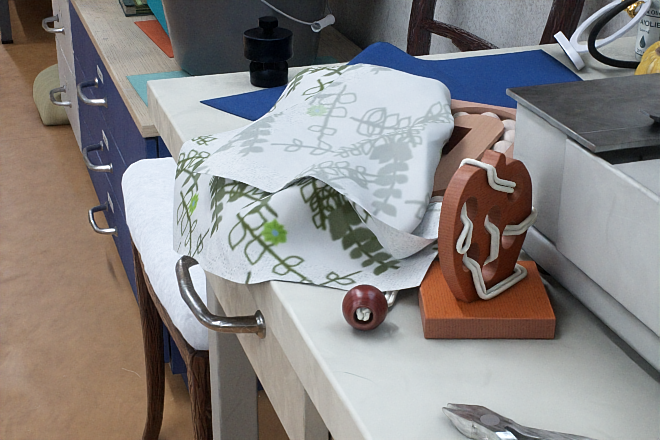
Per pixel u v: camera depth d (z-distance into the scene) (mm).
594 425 542
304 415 745
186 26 1846
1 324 2172
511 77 1045
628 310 577
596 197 592
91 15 2310
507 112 830
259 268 692
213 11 1804
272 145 774
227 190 750
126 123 1899
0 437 1837
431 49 1808
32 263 2410
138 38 2151
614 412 552
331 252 700
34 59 3796
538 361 595
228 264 704
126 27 2224
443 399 562
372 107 808
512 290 639
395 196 689
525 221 643
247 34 1009
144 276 1518
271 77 1014
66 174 2867
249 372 1117
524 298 630
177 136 918
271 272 686
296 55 1880
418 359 597
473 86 1015
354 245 703
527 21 1492
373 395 565
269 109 961
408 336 618
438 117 778
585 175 600
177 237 829
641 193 551
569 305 651
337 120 811
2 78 3602
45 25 2813
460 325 612
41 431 1853
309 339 616
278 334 674
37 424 1871
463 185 589
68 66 2806
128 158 1932
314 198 697
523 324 612
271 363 813
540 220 663
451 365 591
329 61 2011
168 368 2030
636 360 596
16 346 2098
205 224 767
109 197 2283
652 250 549
